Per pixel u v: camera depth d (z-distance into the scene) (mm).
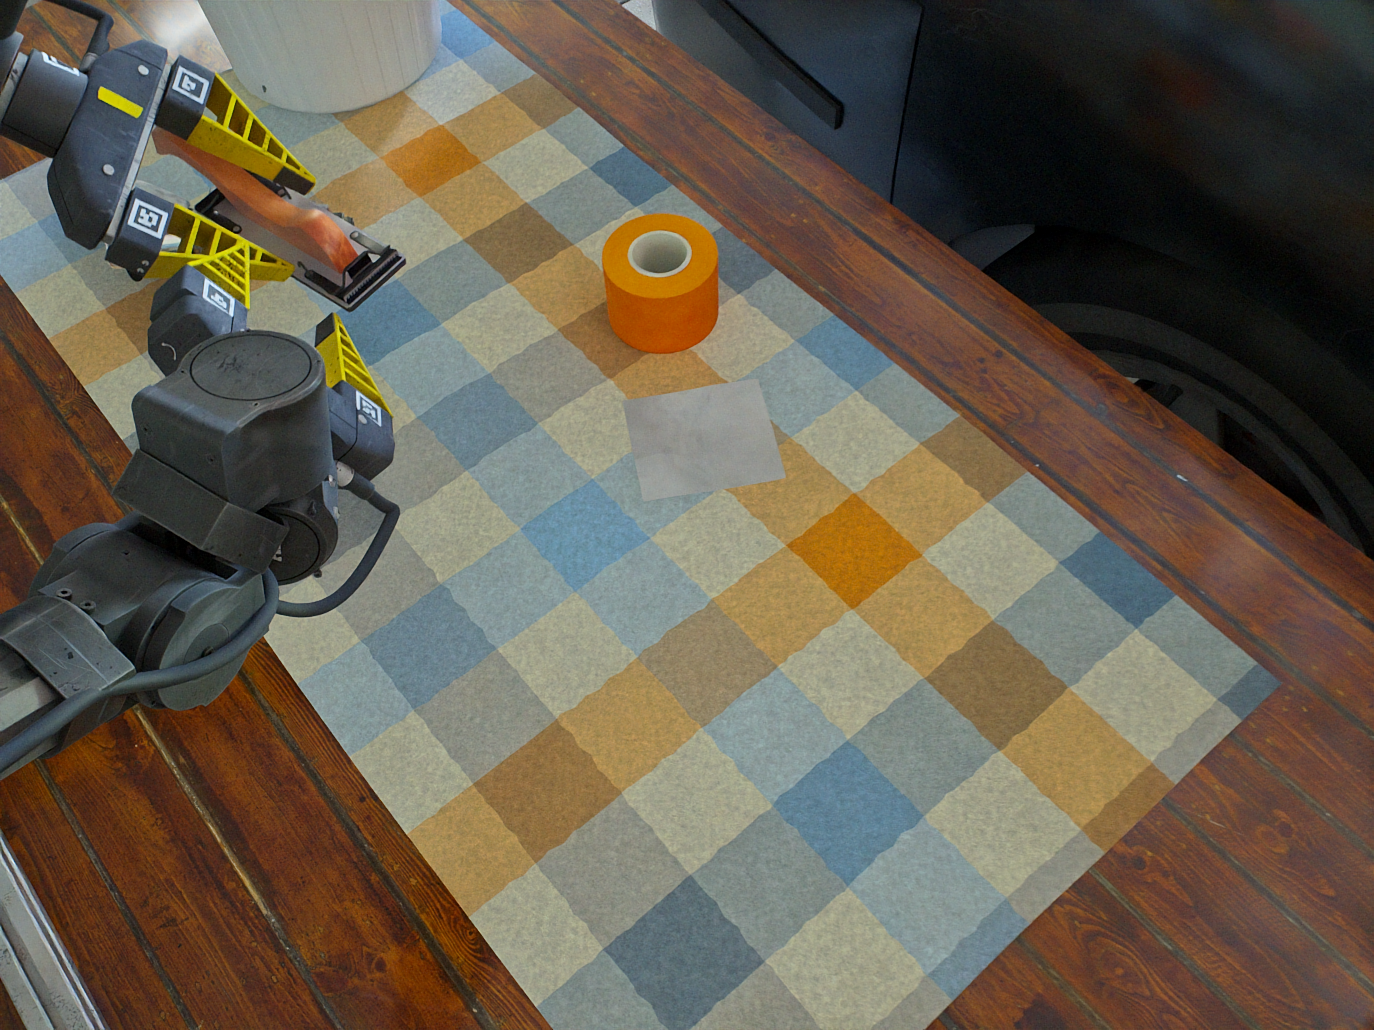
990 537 888
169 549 534
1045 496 906
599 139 1126
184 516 499
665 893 757
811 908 750
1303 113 882
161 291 619
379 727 821
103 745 823
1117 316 1155
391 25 1105
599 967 735
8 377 998
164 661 481
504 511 910
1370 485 1031
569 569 881
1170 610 852
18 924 731
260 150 759
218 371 509
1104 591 862
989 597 862
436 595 874
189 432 484
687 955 737
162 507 501
